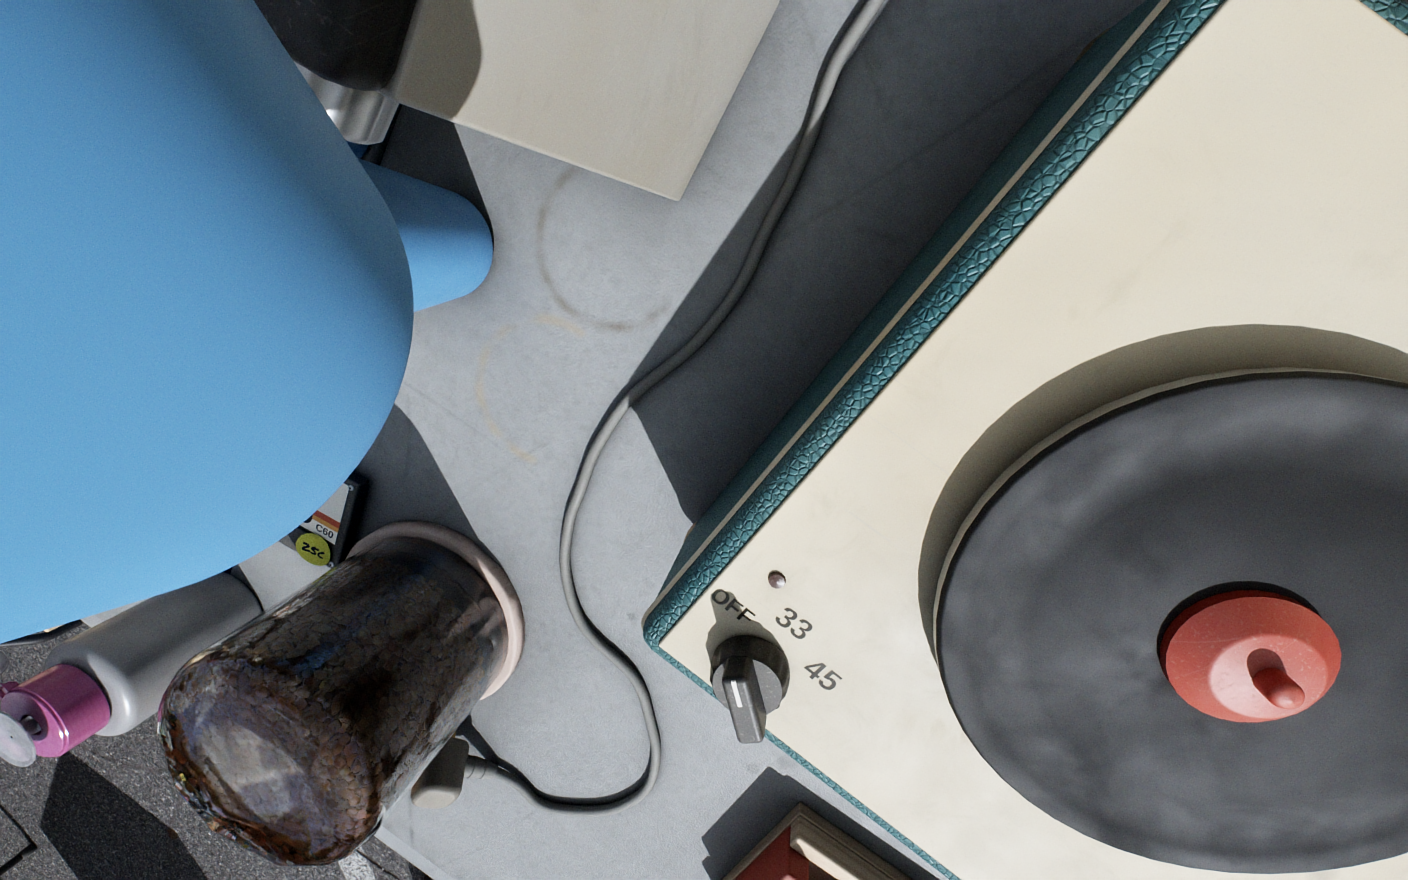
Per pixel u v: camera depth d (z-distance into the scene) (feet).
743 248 0.827
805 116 0.766
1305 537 0.453
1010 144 0.666
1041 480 0.485
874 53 0.730
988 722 0.553
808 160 0.779
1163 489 0.468
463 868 1.313
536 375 0.951
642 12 0.440
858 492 0.566
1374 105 0.410
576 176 0.852
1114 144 0.449
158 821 5.907
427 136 0.886
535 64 0.360
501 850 1.270
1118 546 0.485
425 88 0.292
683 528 0.965
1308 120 0.420
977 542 0.510
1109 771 0.540
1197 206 0.448
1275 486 0.448
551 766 1.171
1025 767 0.558
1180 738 0.516
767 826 1.090
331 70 0.249
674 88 0.576
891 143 0.752
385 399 0.173
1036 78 0.700
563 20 0.361
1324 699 0.481
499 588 1.046
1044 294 0.487
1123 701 0.519
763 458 0.724
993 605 0.524
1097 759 0.538
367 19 0.245
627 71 0.470
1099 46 0.582
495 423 0.992
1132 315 0.476
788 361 0.854
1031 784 0.560
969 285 0.502
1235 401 0.439
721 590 0.627
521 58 0.345
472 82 0.319
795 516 0.587
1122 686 0.515
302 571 1.183
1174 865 0.596
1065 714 0.534
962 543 0.517
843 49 0.720
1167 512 0.470
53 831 6.415
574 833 1.207
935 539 0.562
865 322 0.737
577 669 1.092
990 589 0.521
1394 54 0.401
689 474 0.937
